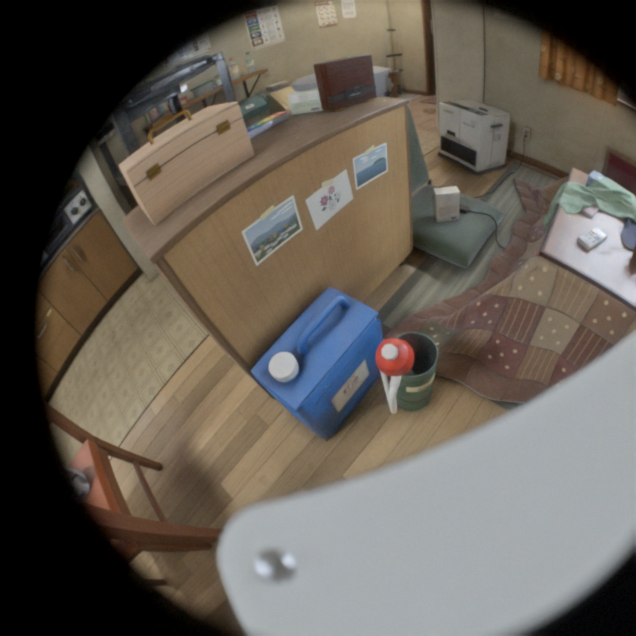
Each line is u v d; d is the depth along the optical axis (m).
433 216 1.302
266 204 0.582
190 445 0.944
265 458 0.914
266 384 0.718
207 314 0.590
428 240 1.251
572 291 0.787
